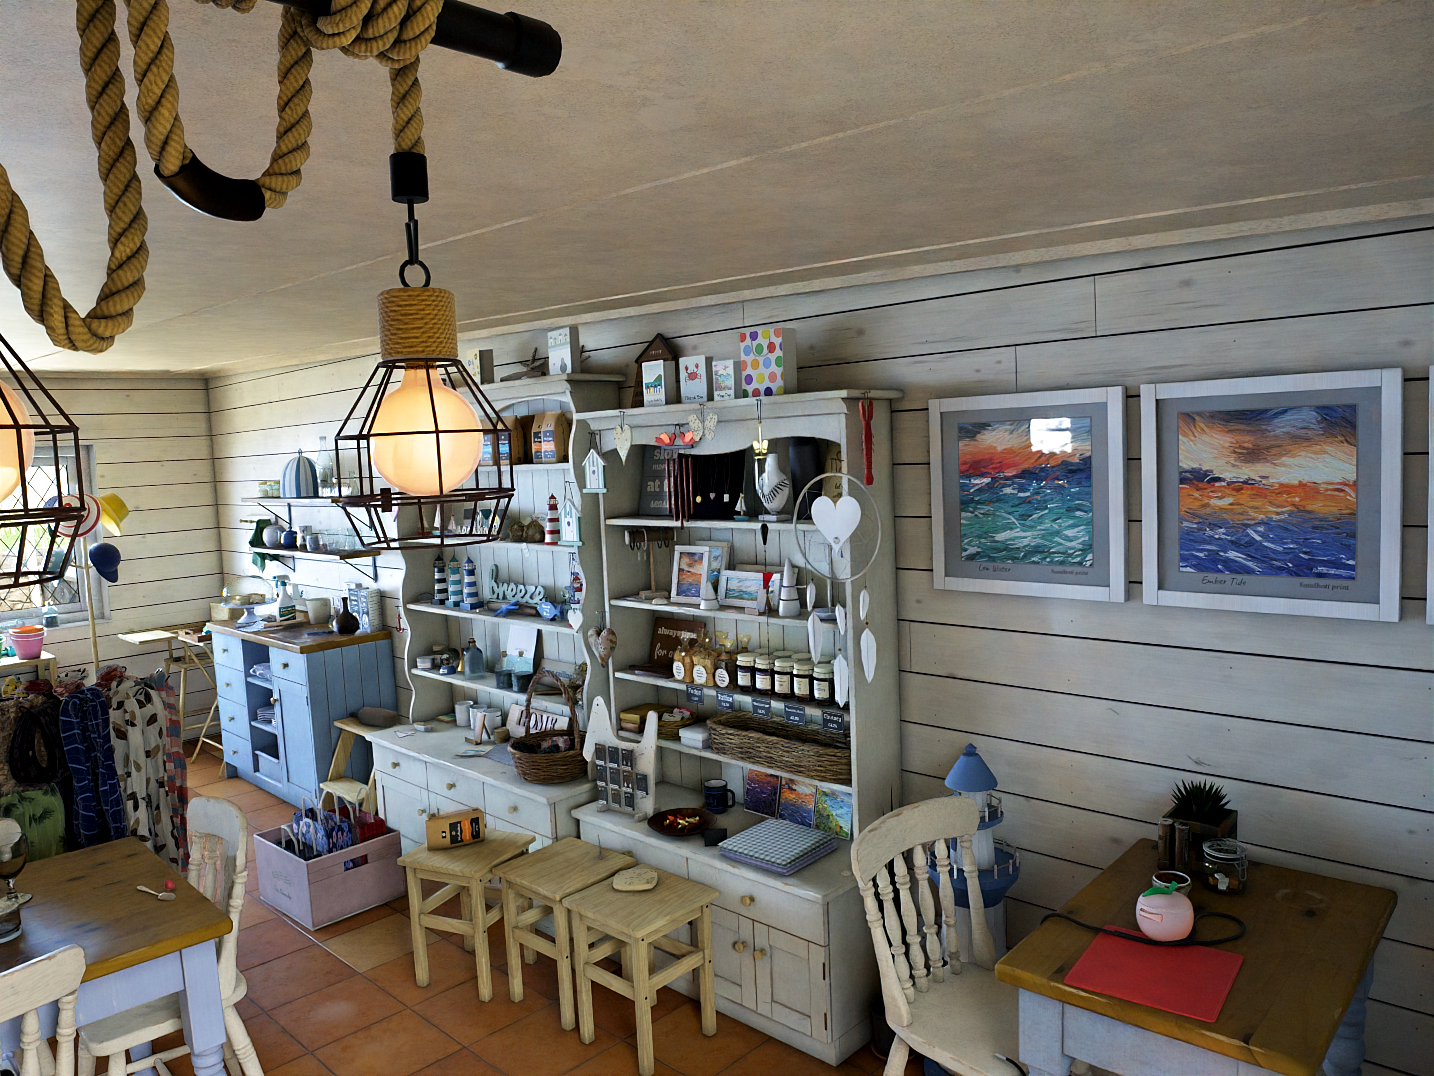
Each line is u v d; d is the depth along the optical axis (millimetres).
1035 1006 1854
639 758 3329
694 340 3412
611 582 3511
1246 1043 1571
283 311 3389
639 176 1703
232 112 1286
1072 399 2489
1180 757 2416
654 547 3621
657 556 3614
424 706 4578
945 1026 2199
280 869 3884
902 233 2277
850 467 2758
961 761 2640
